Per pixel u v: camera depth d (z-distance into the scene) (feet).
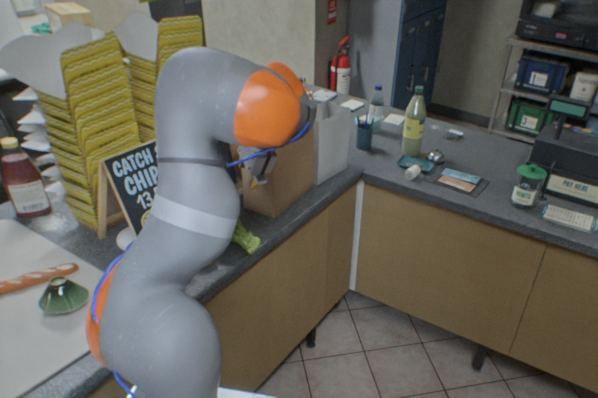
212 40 13.959
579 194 6.768
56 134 4.936
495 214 6.476
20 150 9.320
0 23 8.404
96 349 2.875
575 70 14.337
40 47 4.801
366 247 7.889
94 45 4.607
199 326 2.865
